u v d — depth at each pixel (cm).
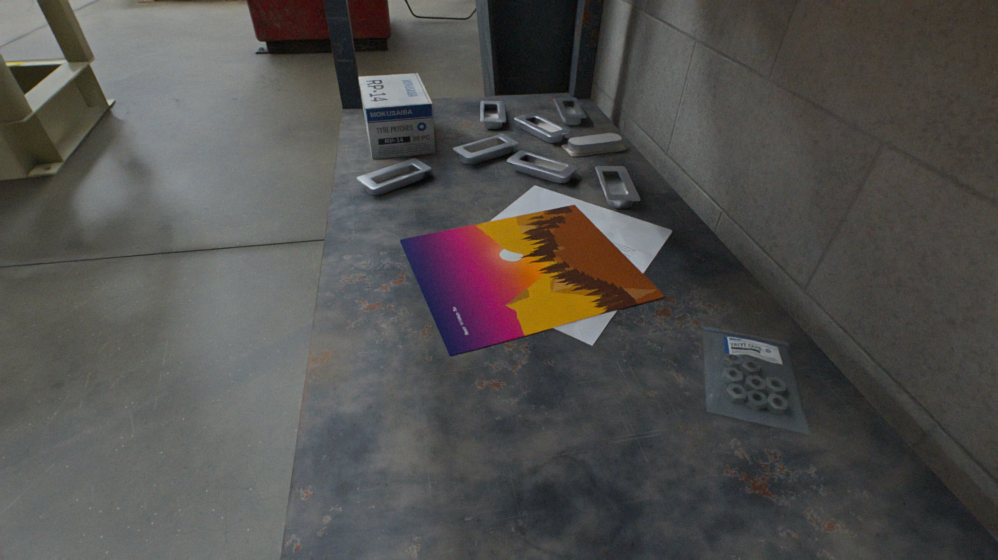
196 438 69.5
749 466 43.3
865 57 53.4
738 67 73.4
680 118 90.1
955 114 45.3
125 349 81.8
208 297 92.0
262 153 137.9
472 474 42.2
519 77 132.5
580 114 100.1
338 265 63.7
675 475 42.5
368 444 44.1
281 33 203.7
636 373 51.1
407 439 44.6
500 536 38.3
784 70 64.7
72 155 134.5
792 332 56.2
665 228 71.8
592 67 108.6
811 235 63.1
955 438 48.2
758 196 72.0
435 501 40.3
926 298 49.6
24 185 121.7
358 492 40.7
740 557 37.5
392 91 87.3
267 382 77.3
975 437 46.4
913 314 51.0
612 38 114.8
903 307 52.0
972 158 44.3
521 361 52.0
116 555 57.6
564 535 38.5
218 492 63.6
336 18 93.8
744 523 39.5
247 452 68.0
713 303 59.7
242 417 72.3
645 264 65.1
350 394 48.2
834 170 58.7
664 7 91.6
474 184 80.8
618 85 114.1
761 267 72.9
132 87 175.4
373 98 84.5
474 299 59.1
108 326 85.7
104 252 101.8
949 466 49.0
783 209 67.4
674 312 58.3
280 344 83.4
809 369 52.0
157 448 68.2
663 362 52.3
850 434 46.0
